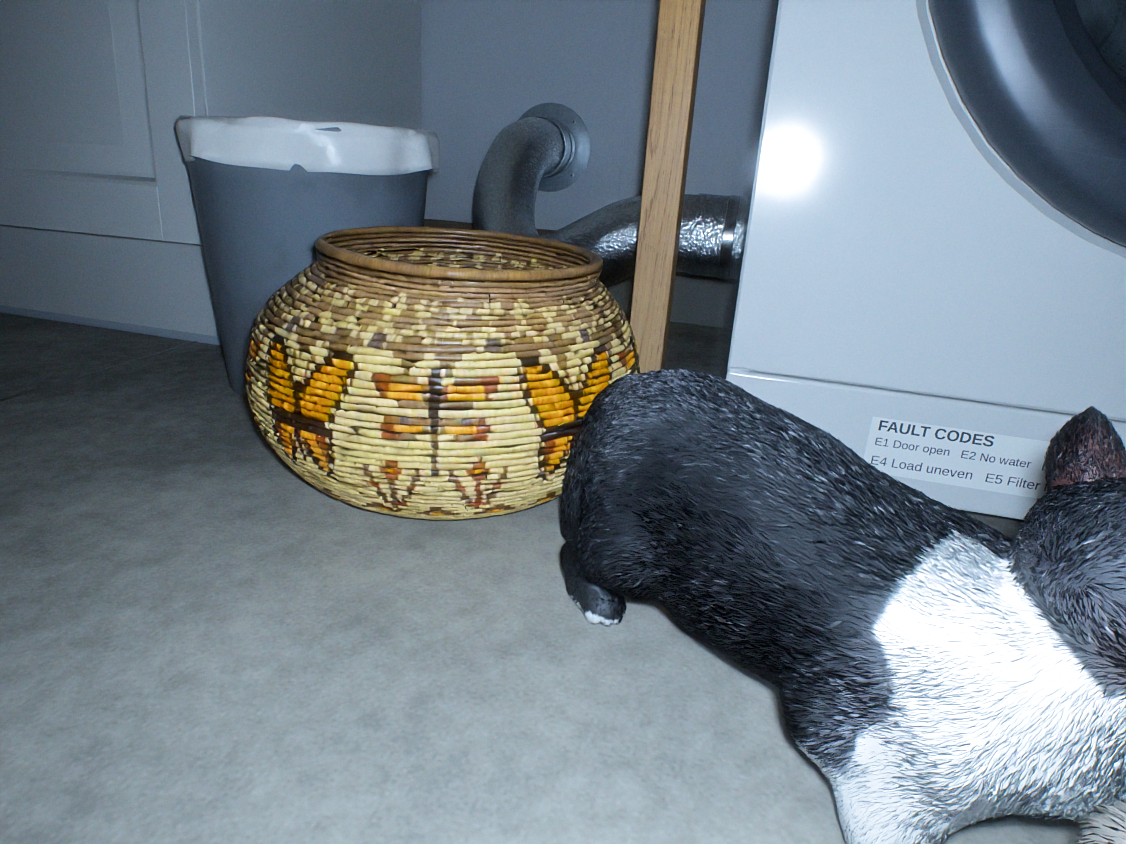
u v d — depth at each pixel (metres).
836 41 0.521
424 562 0.518
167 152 0.877
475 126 1.364
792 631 0.309
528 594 0.489
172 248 0.997
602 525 0.409
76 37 0.864
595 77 1.276
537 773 0.346
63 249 1.053
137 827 0.303
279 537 0.538
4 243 1.083
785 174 0.558
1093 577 0.235
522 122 1.188
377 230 0.658
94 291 1.061
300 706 0.378
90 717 0.359
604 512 0.413
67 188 0.937
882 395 0.591
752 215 0.574
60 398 0.784
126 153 0.898
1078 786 0.249
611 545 0.402
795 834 0.322
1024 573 0.267
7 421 0.713
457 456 0.490
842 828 0.309
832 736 0.295
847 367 0.590
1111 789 0.246
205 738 0.352
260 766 0.339
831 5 0.514
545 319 0.514
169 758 0.339
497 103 1.339
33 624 0.424
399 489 0.505
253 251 0.734
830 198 0.555
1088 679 0.242
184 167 0.876
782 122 0.547
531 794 0.334
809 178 0.554
